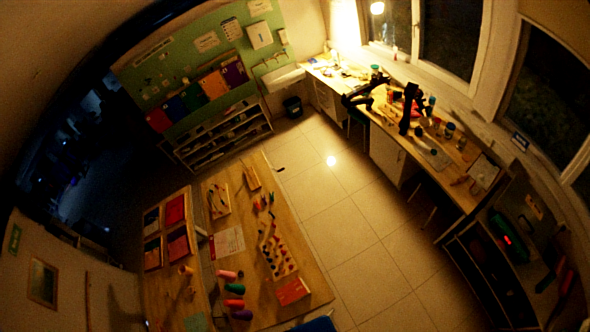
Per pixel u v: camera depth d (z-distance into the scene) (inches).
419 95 53.74
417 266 60.29
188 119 105.27
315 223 82.68
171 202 66.93
